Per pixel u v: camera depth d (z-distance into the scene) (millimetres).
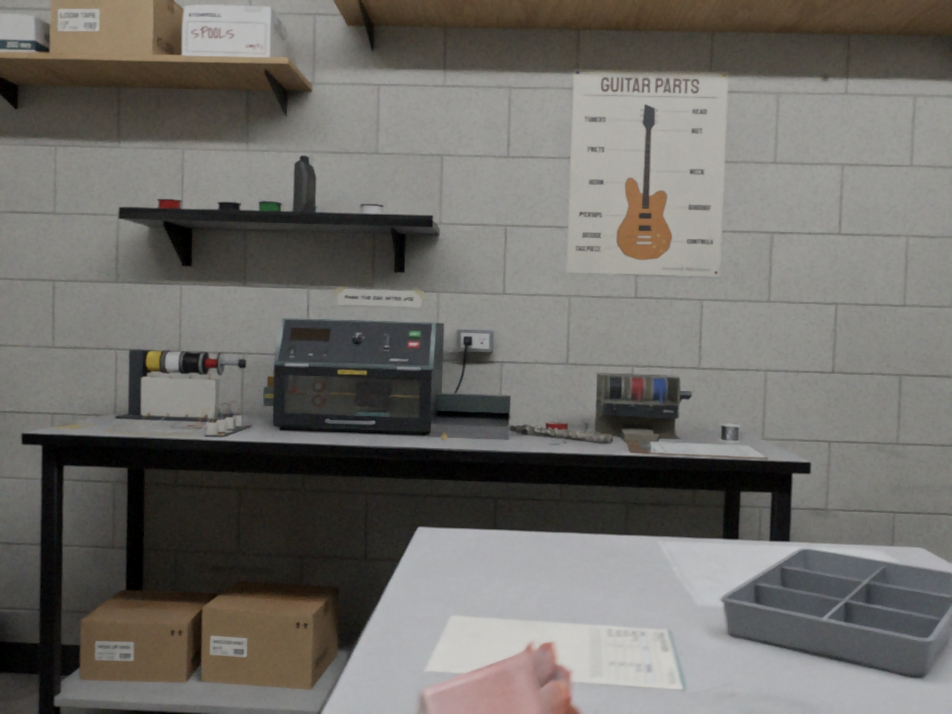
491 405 2590
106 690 2402
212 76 2710
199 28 2596
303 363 2462
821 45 2780
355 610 2910
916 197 2786
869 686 763
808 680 772
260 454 2299
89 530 2937
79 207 2897
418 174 2847
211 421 2631
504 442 2381
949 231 2785
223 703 2343
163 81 2785
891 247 2795
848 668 803
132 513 2836
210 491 2915
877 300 2803
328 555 2907
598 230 2828
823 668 801
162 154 2879
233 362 2687
